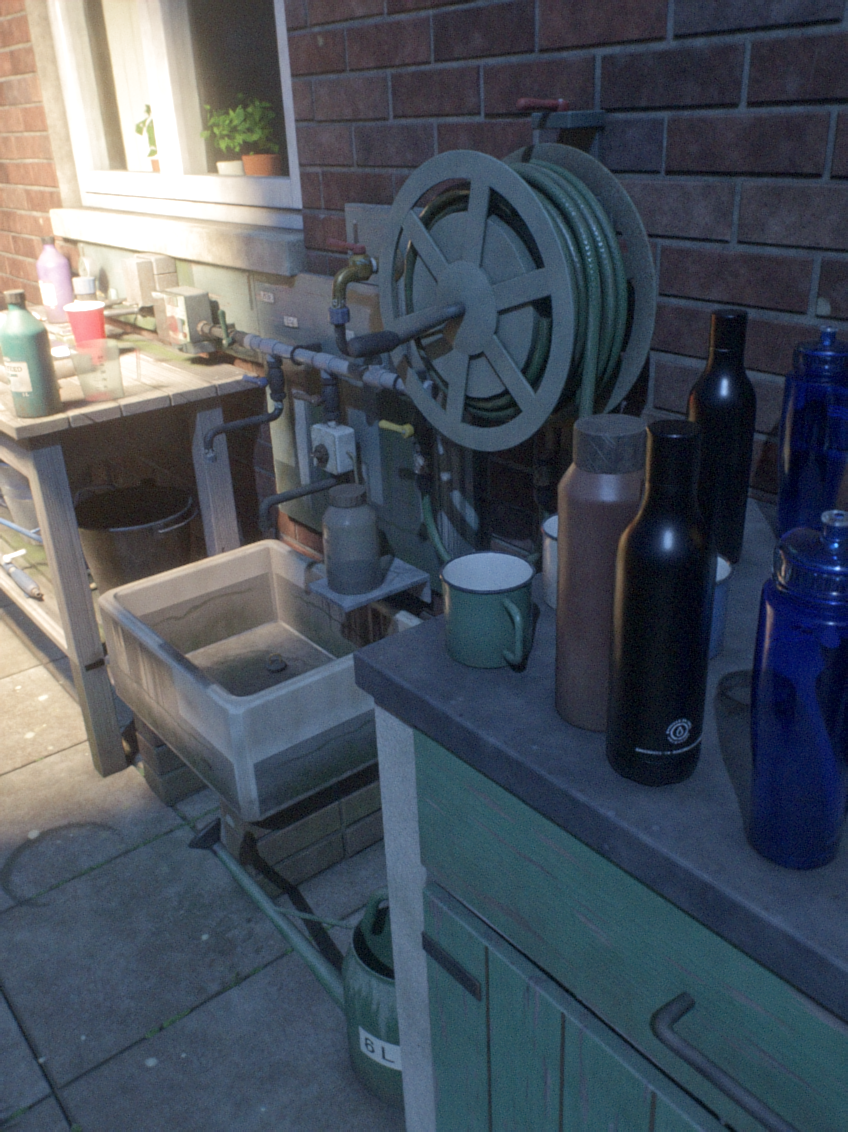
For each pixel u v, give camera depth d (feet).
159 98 7.530
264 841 5.946
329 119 5.685
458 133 4.904
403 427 5.395
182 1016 5.406
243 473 7.953
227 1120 4.833
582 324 3.922
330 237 6.017
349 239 5.765
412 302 4.523
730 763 2.469
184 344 7.305
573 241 3.860
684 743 2.325
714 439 3.269
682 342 4.214
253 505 7.980
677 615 2.170
